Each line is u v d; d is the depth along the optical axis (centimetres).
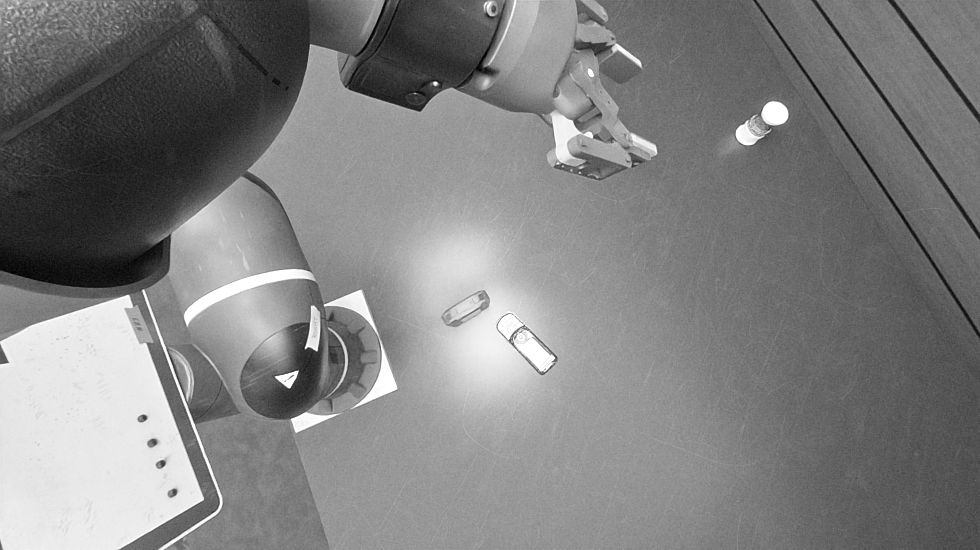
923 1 69.8
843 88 89.1
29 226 5.6
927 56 72.7
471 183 79.8
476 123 82.2
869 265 76.9
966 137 72.4
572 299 75.6
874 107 84.8
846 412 71.9
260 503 139.1
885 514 68.7
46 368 24.2
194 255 36.9
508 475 69.9
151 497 26.5
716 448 70.8
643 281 76.2
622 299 75.6
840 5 82.4
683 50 85.4
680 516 68.7
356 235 77.8
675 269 76.7
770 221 78.5
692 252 77.3
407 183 79.8
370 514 68.7
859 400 72.2
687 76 84.3
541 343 71.9
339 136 81.6
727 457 70.5
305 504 139.1
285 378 38.2
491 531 68.3
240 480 140.5
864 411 71.9
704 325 74.7
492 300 75.6
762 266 76.8
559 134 23.1
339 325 70.4
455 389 72.6
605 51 28.1
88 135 5.2
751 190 79.6
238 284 36.8
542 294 75.8
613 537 68.1
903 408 72.0
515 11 17.6
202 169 6.9
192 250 37.0
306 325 39.6
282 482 140.4
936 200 81.4
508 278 76.3
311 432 71.2
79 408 24.9
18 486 20.1
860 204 79.1
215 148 6.7
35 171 5.1
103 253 7.0
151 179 6.3
